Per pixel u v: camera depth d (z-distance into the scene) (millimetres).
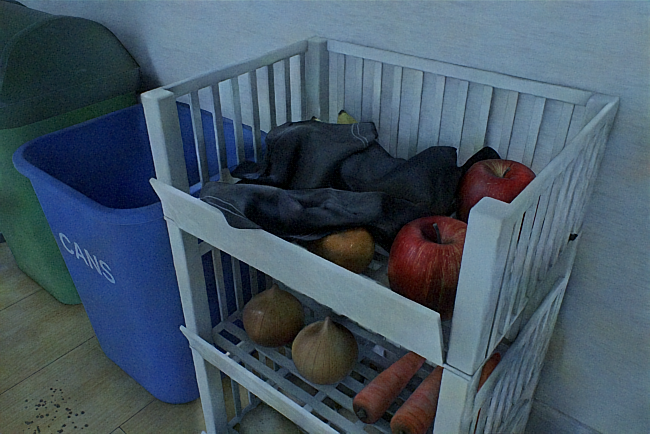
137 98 1022
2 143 802
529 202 343
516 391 574
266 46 751
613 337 599
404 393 599
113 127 834
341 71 649
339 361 581
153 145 514
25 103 776
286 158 548
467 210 504
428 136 643
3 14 834
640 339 580
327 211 456
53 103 805
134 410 810
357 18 638
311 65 651
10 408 814
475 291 346
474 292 347
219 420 728
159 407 814
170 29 871
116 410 810
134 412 807
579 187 469
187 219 515
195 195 635
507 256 350
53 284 981
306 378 592
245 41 773
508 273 362
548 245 450
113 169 855
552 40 511
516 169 506
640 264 546
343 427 563
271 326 624
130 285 670
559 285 550
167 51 901
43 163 765
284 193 470
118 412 807
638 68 475
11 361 892
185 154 900
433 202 482
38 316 981
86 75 834
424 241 407
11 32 780
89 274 746
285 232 463
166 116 496
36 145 751
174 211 522
